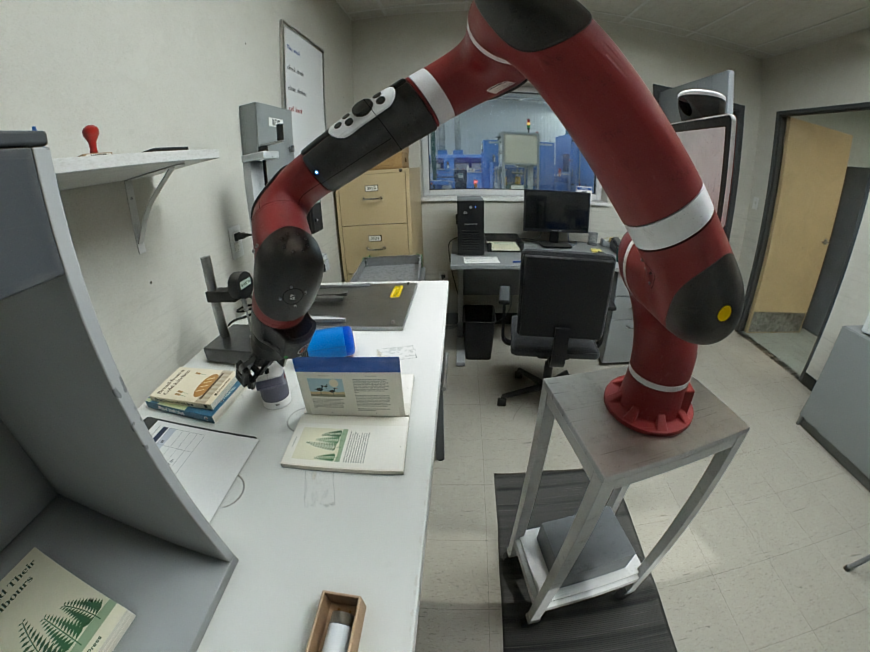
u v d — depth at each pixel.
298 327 0.480
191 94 0.752
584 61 0.245
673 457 0.506
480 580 1.049
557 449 1.656
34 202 0.135
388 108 0.406
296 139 1.472
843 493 0.974
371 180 2.004
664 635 0.733
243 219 1.137
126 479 0.270
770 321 2.512
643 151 0.263
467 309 2.646
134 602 0.246
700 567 0.919
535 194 2.348
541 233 2.680
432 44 2.103
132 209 0.620
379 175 1.989
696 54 1.886
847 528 0.827
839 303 1.490
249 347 0.788
